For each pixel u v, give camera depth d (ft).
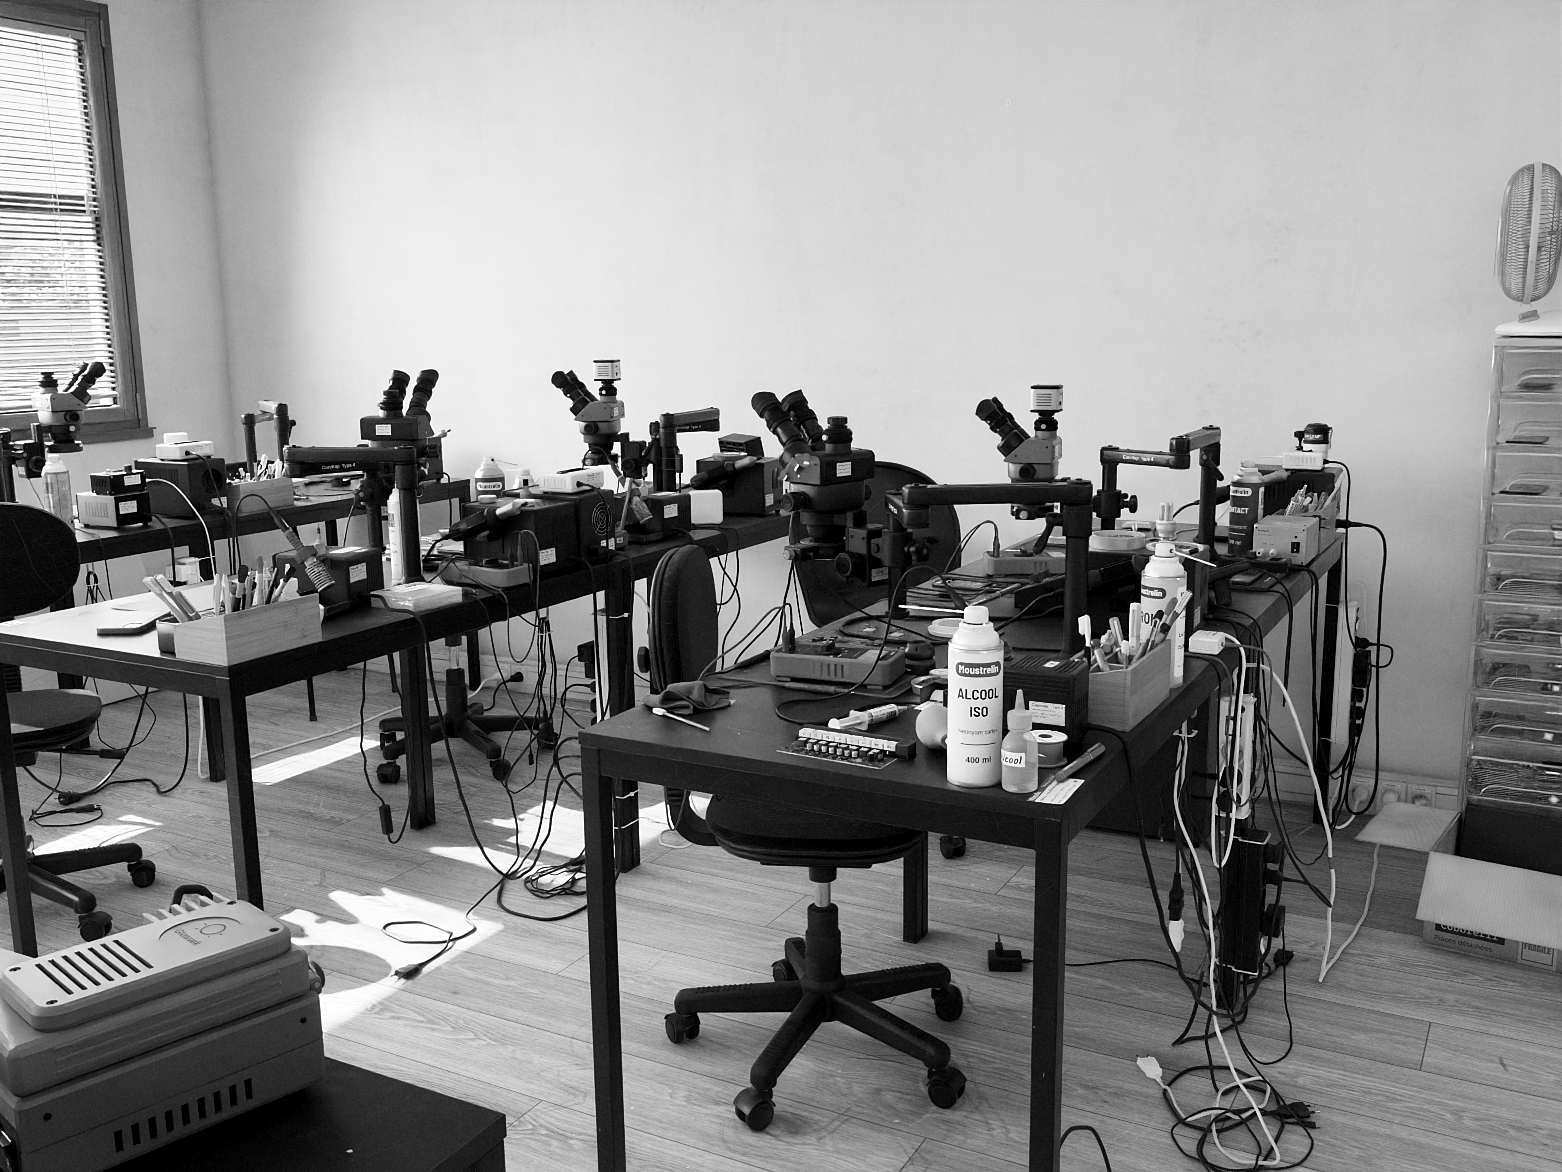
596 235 14.994
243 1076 3.273
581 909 10.375
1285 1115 7.608
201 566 13.008
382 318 16.598
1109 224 12.444
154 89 16.728
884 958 9.559
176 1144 3.212
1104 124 12.318
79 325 16.105
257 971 3.269
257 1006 3.276
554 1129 7.611
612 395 12.770
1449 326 11.316
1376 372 11.627
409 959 9.641
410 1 15.623
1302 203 11.674
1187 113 11.979
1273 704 12.482
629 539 11.447
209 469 13.127
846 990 8.223
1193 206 12.085
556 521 10.058
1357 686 11.555
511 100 15.213
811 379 14.084
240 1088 3.271
